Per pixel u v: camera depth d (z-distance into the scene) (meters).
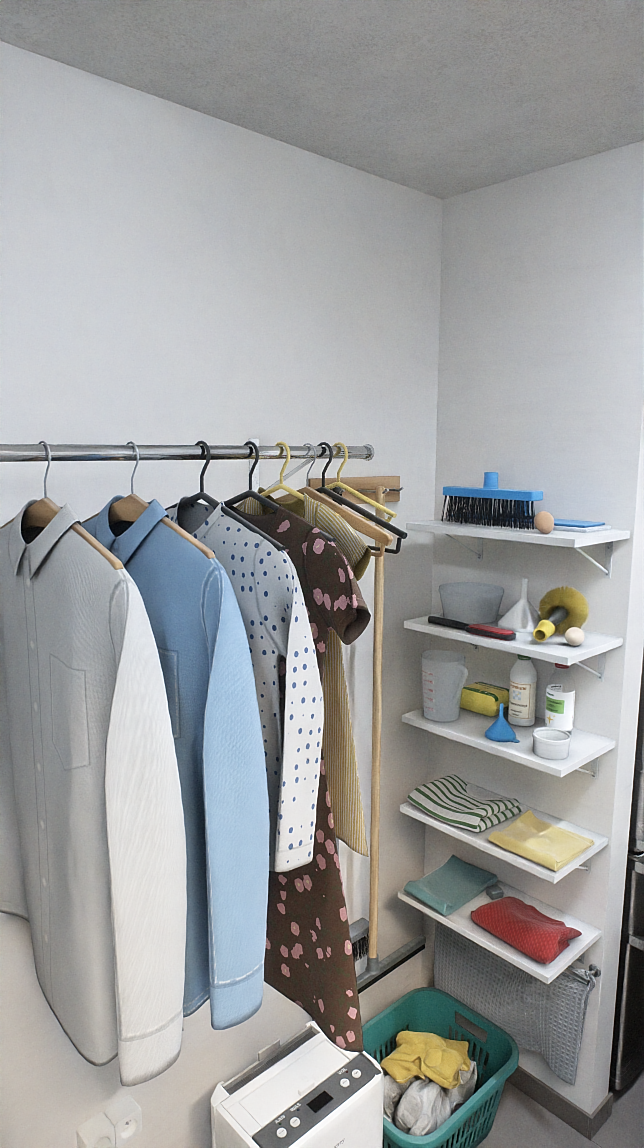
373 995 2.268
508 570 2.015
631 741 1.884
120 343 1.458
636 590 1.796
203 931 1.119
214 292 1.588
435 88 1.410
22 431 1.351
